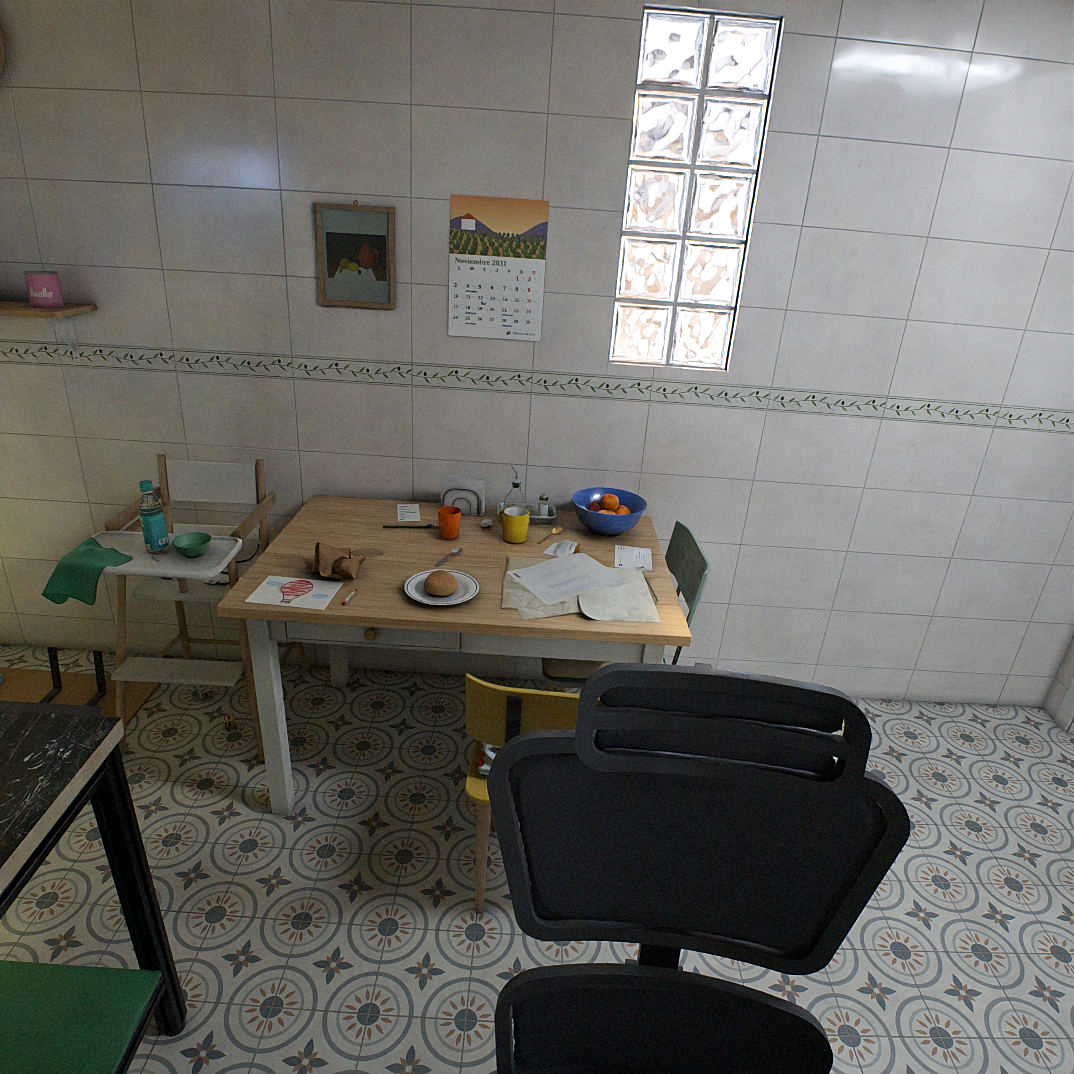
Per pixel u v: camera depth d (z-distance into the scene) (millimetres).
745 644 2734
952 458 2414
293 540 2120
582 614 1826
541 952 1746
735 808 960
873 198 2085
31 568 2640
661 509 2508
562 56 1949
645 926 1018
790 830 946
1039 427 2364
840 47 1927
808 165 2052
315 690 2657
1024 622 2679
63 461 2462
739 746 831
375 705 2600
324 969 1666
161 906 1784
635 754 834
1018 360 2274
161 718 2449
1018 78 1946
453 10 1906
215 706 2530
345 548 1976
